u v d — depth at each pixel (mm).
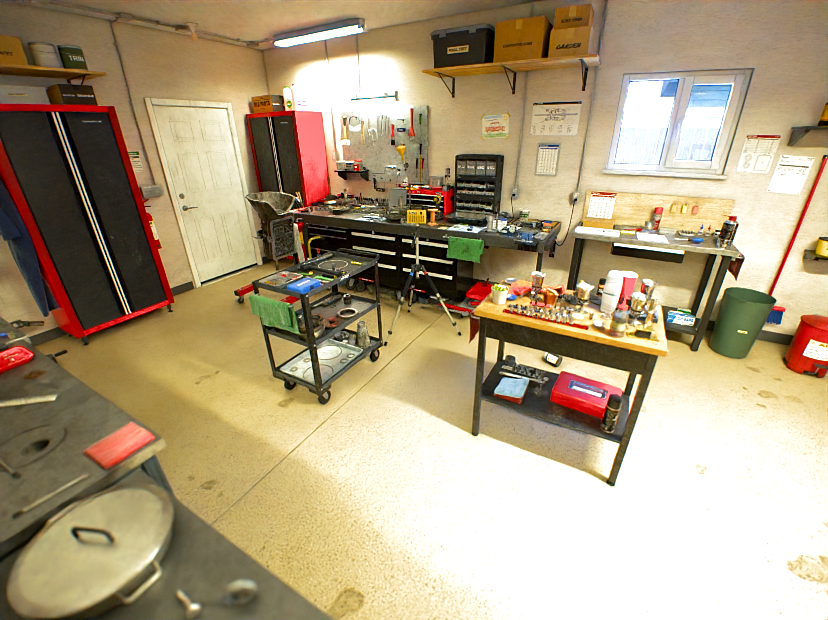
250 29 3669
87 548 671
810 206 2676
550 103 3272
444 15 3375
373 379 2722
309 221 4124
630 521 1678
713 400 2446
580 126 3231
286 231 3857
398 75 3848
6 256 2911
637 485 1856
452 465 1997
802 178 2639
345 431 2239
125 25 3281
